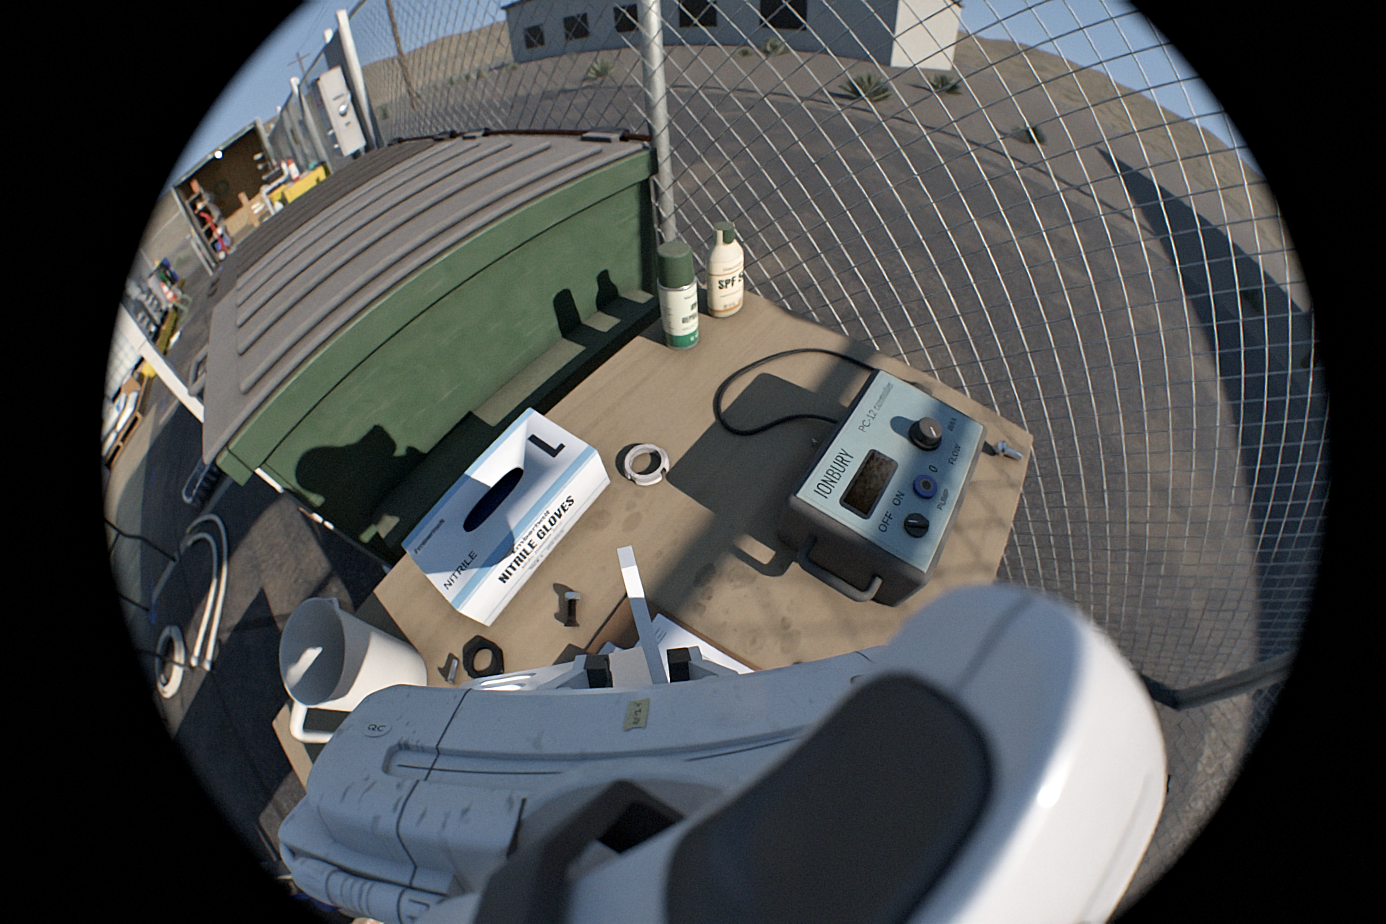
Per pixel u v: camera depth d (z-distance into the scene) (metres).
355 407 0.524
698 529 0.517
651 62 0.657
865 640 0.437
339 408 0.498
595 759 0.094
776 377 0.653
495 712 0.108
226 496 1.378
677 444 0.586
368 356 0.508
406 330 0.547
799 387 0.641
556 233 0.695
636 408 0.623
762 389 0.639
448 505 0.451
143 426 1.803
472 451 0.698
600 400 0.633
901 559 0.386
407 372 0.584
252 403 0.351
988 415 0.611
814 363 0.670
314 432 0.472
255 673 0.927
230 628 1.003
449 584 0.398
